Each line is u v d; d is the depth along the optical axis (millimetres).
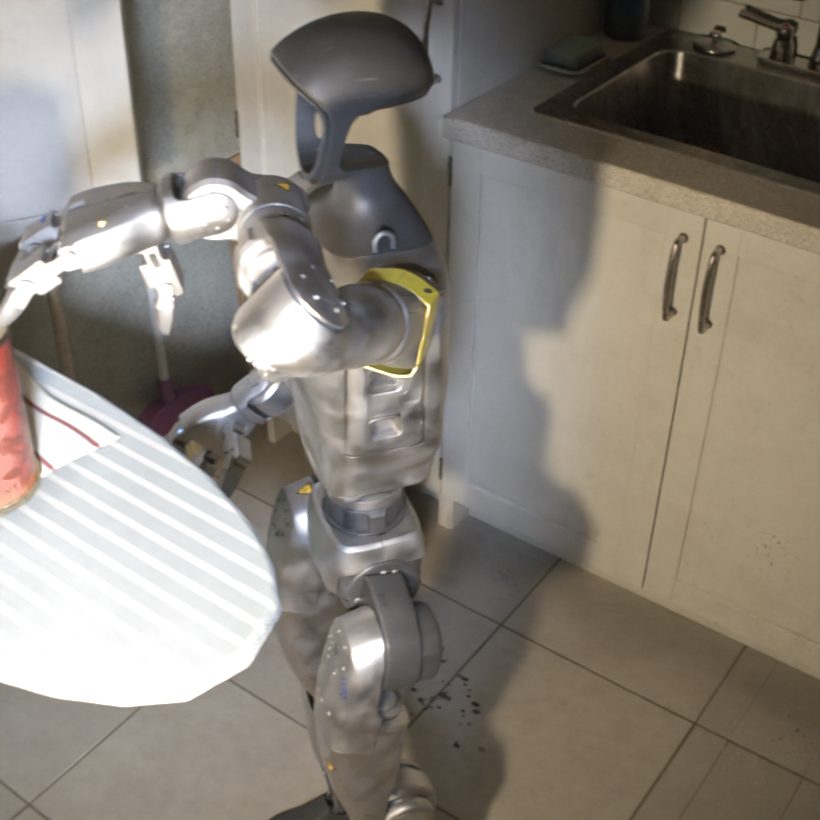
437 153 1946
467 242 2002
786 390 1777
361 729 1302
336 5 1926
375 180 1071
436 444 1193
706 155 1754
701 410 1882
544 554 2379
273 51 1011
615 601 2276
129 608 1000
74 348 2250
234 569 1040
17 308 938
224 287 2561
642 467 2015
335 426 1145
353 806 1408
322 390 1127
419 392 1146
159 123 2218
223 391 2693
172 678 939
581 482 2130
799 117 2052
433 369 1126
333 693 1288
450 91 1867
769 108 2078
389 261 1054
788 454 1831
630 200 1770
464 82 1885
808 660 2001
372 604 1287
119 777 1932
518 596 2285
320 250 892
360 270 1051
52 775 1931
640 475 2027
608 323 1919
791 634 1996
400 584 1303
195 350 2557
